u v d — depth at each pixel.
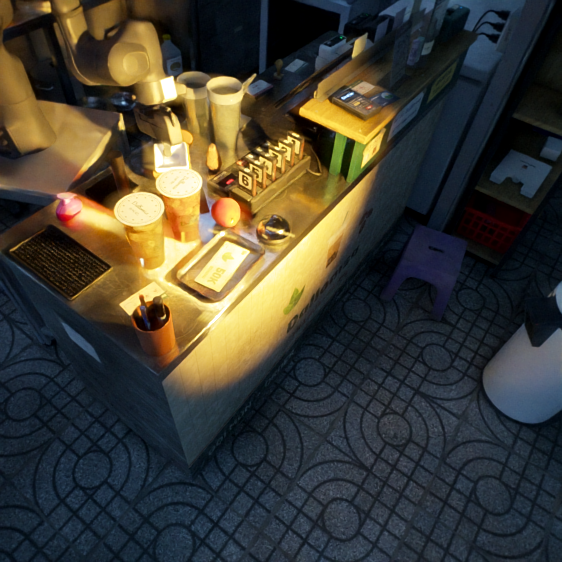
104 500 1.574
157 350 0.881
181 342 0.924
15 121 1.195
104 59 1.010
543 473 1.714
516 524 1.601
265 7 2.341
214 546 1.508
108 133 1.349
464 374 1.951
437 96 1.550
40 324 1.815
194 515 1.561
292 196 1.211
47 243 1.057
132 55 1.027
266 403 1.822
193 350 0.981
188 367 1.006
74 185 1.224
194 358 1.008
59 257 1.032
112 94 2.808
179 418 1.120
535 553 1.548
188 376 1.032
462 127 2.030
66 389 1.811
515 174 2.063
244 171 1.096
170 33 2.854
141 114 1.235
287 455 1.702
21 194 1.201
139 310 0.866
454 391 1.900
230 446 1.710
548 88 1.881
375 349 2.002
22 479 1.600
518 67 1.546
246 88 1.332
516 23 1.488
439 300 2.030
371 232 1.829
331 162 1.251
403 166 1.705
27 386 1.809
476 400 1.880
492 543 1.560
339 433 1.764
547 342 1.514
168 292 0.998
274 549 1.512
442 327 2.093
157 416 1.184
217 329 1.031
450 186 1.952
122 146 1.458
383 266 2.299
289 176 1.201
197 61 2.843
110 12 2.906
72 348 1.309
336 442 1.742
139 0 2.837
